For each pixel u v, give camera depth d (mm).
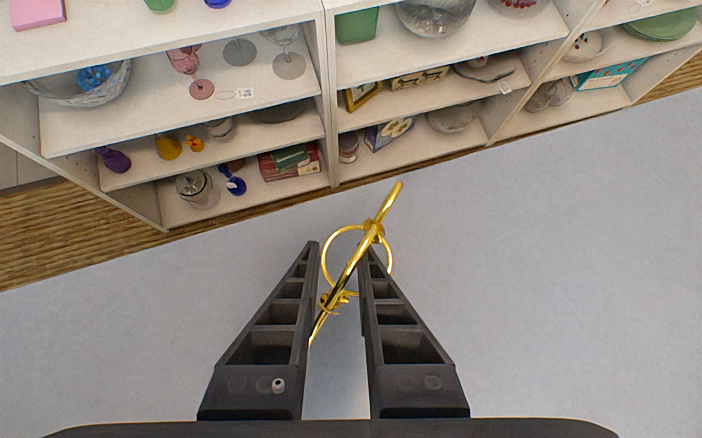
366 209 438
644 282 422
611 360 395
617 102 1492
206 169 1343
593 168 465
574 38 933
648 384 389
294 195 1376
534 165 463
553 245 432
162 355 382
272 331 101
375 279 129
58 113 790
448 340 396
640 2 942
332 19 651
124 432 65
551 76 1100
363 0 635
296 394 85
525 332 401
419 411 79
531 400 380
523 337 399
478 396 380
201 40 611
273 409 77
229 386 81
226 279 408
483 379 385
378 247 424
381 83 1039
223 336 389
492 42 888
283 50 860
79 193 1351
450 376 87
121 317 392
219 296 402
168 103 807
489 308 407
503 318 405
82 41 590
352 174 1356
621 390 386
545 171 461
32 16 589
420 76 1035
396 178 451
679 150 477
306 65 849
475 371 387
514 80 1092
